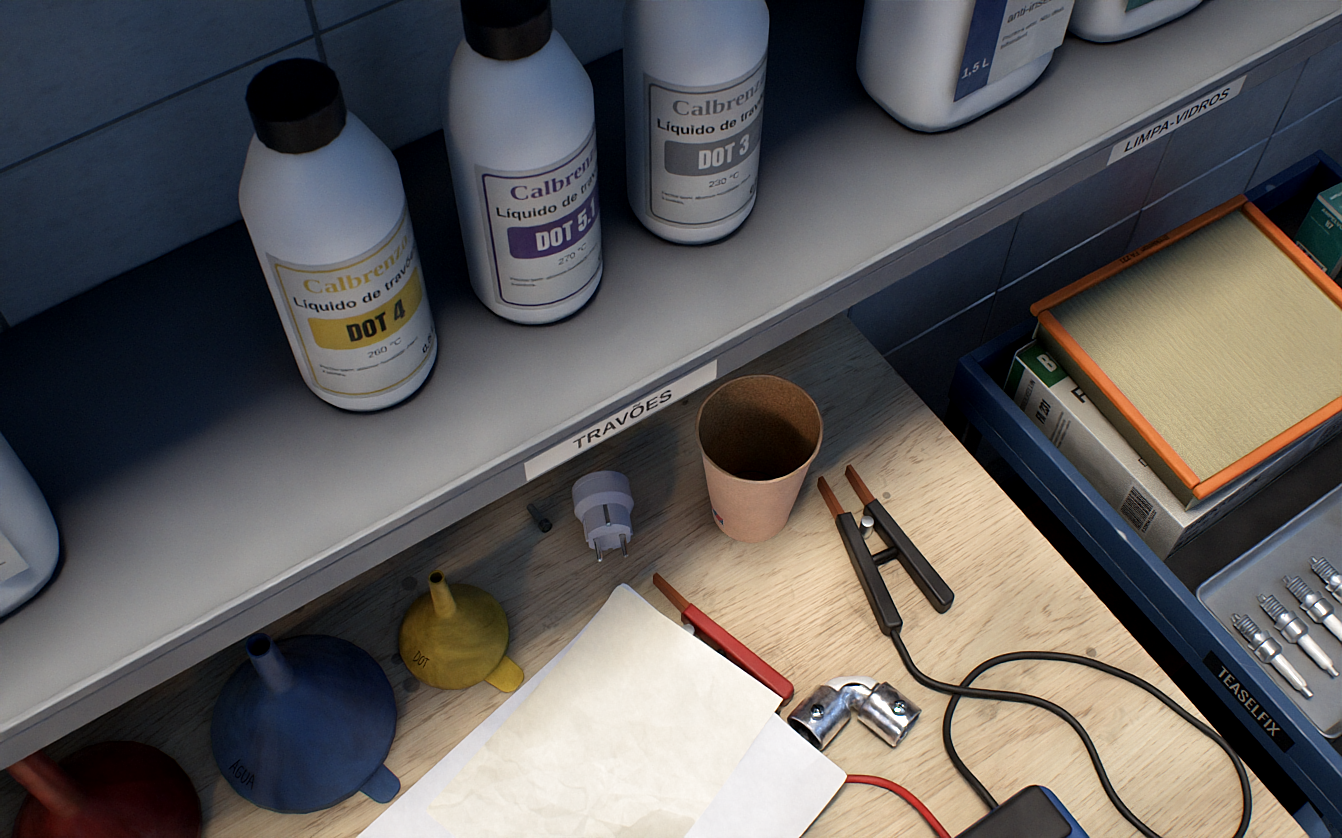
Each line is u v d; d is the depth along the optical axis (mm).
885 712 929
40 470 642
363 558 629
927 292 1269
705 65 610
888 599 988
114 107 634
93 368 674
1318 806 1002
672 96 627
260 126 523
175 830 891
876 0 717
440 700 965
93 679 577
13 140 615
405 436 654
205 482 639
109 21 600
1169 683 973
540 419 659
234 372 673
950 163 751
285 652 925
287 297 588
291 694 886
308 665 908
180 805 903
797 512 1048
